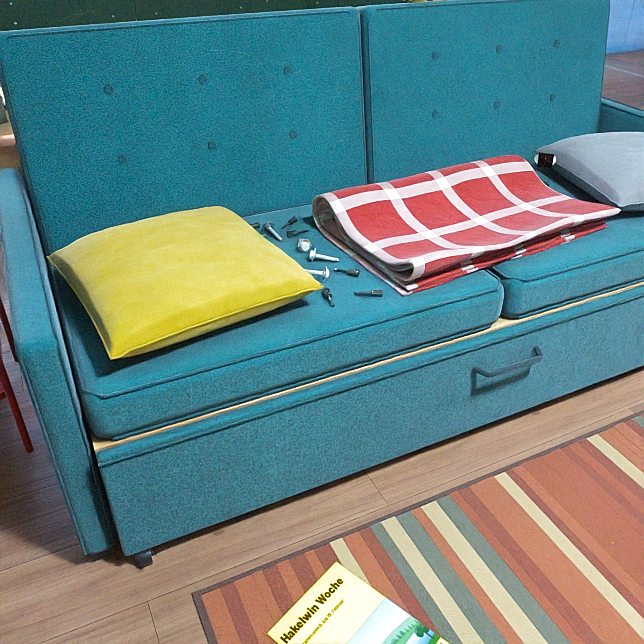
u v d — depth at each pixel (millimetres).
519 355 1482
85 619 1191
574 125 2103
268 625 1181
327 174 1780
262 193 1717
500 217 1548
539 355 1461
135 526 1217
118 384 1087
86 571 1276
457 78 1849
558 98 2034
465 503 1421
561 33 1950
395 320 1278
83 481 1151
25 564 1287
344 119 1743
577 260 1465
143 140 1537
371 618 1190
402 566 1286
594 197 1701
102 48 1428
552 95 2017
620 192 1586
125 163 1536
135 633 1169
